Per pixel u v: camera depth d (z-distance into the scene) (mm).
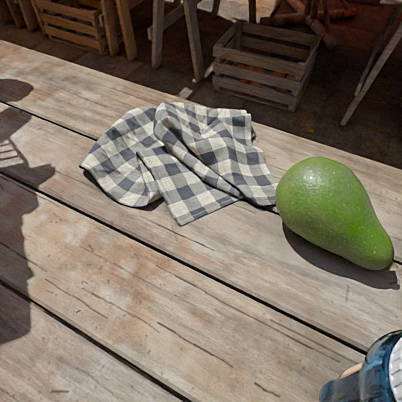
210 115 533
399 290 358
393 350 195
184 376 309
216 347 324
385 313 343
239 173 441
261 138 511
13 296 358
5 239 402
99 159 457
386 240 343
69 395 300
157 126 459
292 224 364
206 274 380
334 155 487
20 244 398
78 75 623
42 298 356
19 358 320
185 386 304
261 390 301
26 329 337
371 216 345
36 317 344
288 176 366
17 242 399
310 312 344
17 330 336
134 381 307
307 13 2390
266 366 313
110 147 475
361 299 353
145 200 435
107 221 419
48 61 655
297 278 368
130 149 493
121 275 372
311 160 364
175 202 427
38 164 480
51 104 568
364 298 353
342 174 345
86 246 395
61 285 365
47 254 389
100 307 350
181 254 387
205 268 377
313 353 320
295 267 376
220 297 355
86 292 360
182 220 415
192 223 414
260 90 1797
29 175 466
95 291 361
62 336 332
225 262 381
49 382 307
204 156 453
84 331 337
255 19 2413
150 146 499
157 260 383
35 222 417
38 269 377
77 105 566
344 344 335
